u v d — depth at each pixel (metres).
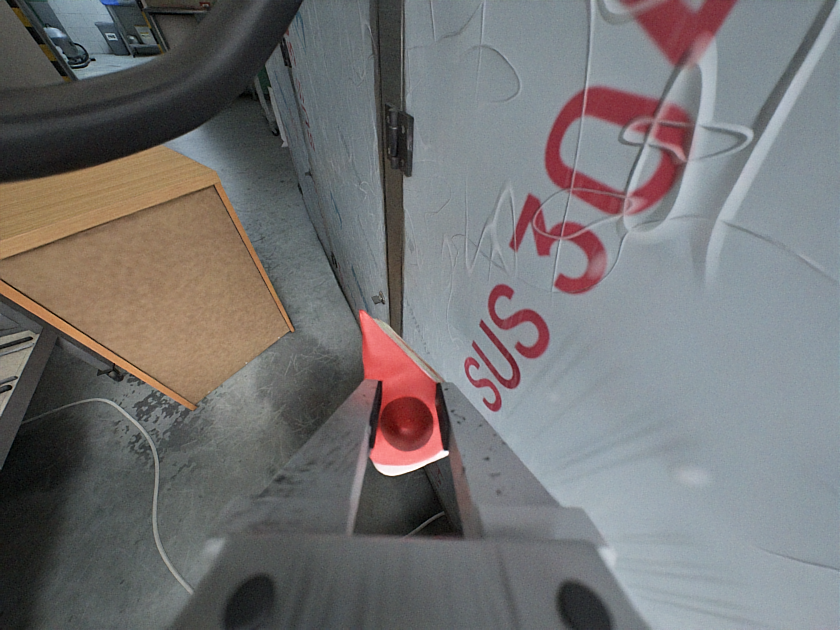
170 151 0.781
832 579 0.090
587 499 0.187
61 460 0.881
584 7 0.101
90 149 0.078
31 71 3.195
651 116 0.094
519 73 0.133
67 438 0.924
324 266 1.558
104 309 0.661
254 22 0.096
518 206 0.160
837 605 0.091
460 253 0.234
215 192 0.739
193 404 0.986
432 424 0.118
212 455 0.906
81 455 0.893
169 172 0.692
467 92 0.167
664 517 0.139
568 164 0.125
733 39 0.074
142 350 0.772
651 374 0.122
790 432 0.088
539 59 0.122
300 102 0.685
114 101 0.079
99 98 0.077
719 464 0.109
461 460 0.079
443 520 0.814
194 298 0.823
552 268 0.152
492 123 0.158
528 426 0.224
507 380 0.231
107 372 1.014
